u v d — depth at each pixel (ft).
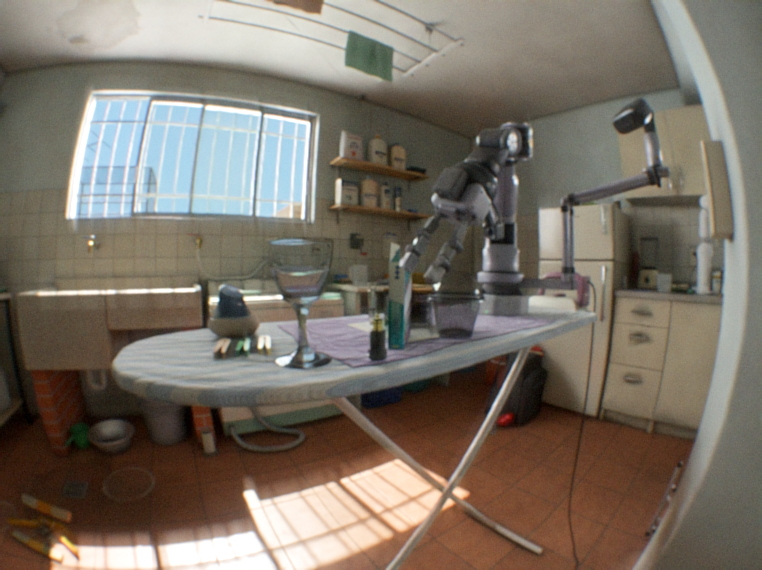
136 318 3.820
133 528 2.244
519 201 9.348
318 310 6.065
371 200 7.906
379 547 2.887
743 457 0.442
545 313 2.518
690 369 4.009
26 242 3.493
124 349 1.092
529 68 5.933
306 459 4.763
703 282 4.284
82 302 3.257
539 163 8.634
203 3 3.505
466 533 3.074
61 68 3.258
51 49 2.567
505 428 5.846
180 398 0.816
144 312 3.899
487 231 1.488
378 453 5.096
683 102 4.714
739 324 0.554
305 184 7.647
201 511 3.023
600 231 5.576
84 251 4.448
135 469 3.422
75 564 1.178
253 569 2.284
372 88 7.492
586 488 3.538
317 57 5.939
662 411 4.389
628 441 4.517
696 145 4.178
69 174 4.038
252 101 6.374
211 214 6.276
